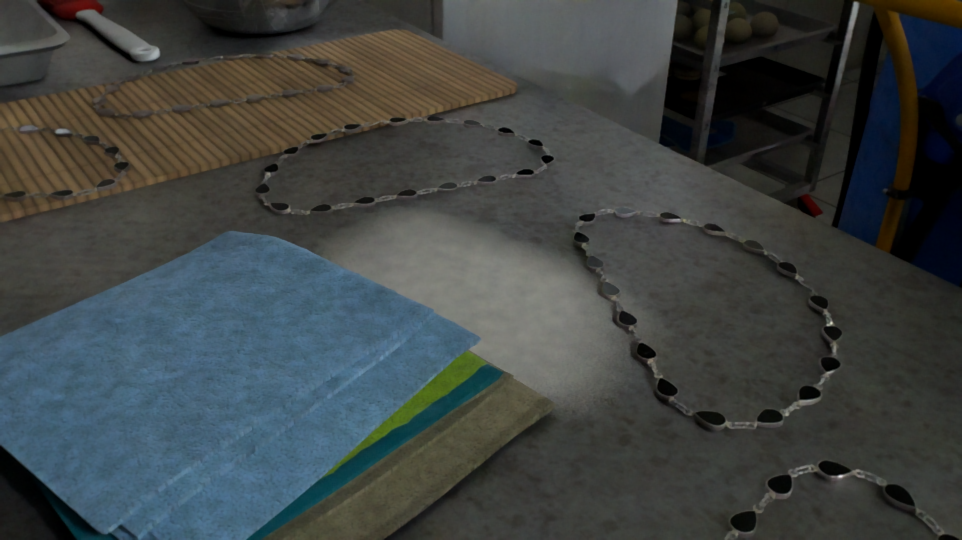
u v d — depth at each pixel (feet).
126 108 1.979
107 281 1.409
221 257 1.342
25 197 1.604
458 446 1.084
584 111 2.051
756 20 6.641
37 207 1.586
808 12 10.045
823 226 1.603
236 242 1.386
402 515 0.988
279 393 1.067
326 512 0.985
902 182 3.535
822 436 1.132
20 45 2.032
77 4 2.598
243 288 1.258
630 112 5.294
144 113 1.929
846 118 9.707
